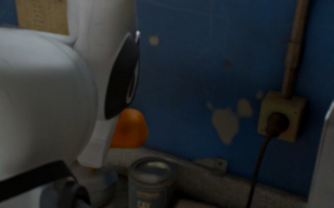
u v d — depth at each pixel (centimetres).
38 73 27.2
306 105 92.9
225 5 91.3
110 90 55.5
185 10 95.4
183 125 107.7
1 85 24.3
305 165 98.6
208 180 108.4
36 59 28.2
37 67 27.6
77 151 32.5
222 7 91.8
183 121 107.2
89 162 73.4
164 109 108.1
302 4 82.9
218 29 94.0
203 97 102.2
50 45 32.1
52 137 26.9
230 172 107.5
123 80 56.4
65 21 108.9
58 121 27.6
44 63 28.7
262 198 104.0
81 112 31.2
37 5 110.4
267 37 90.4
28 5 111.6
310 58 88.7
